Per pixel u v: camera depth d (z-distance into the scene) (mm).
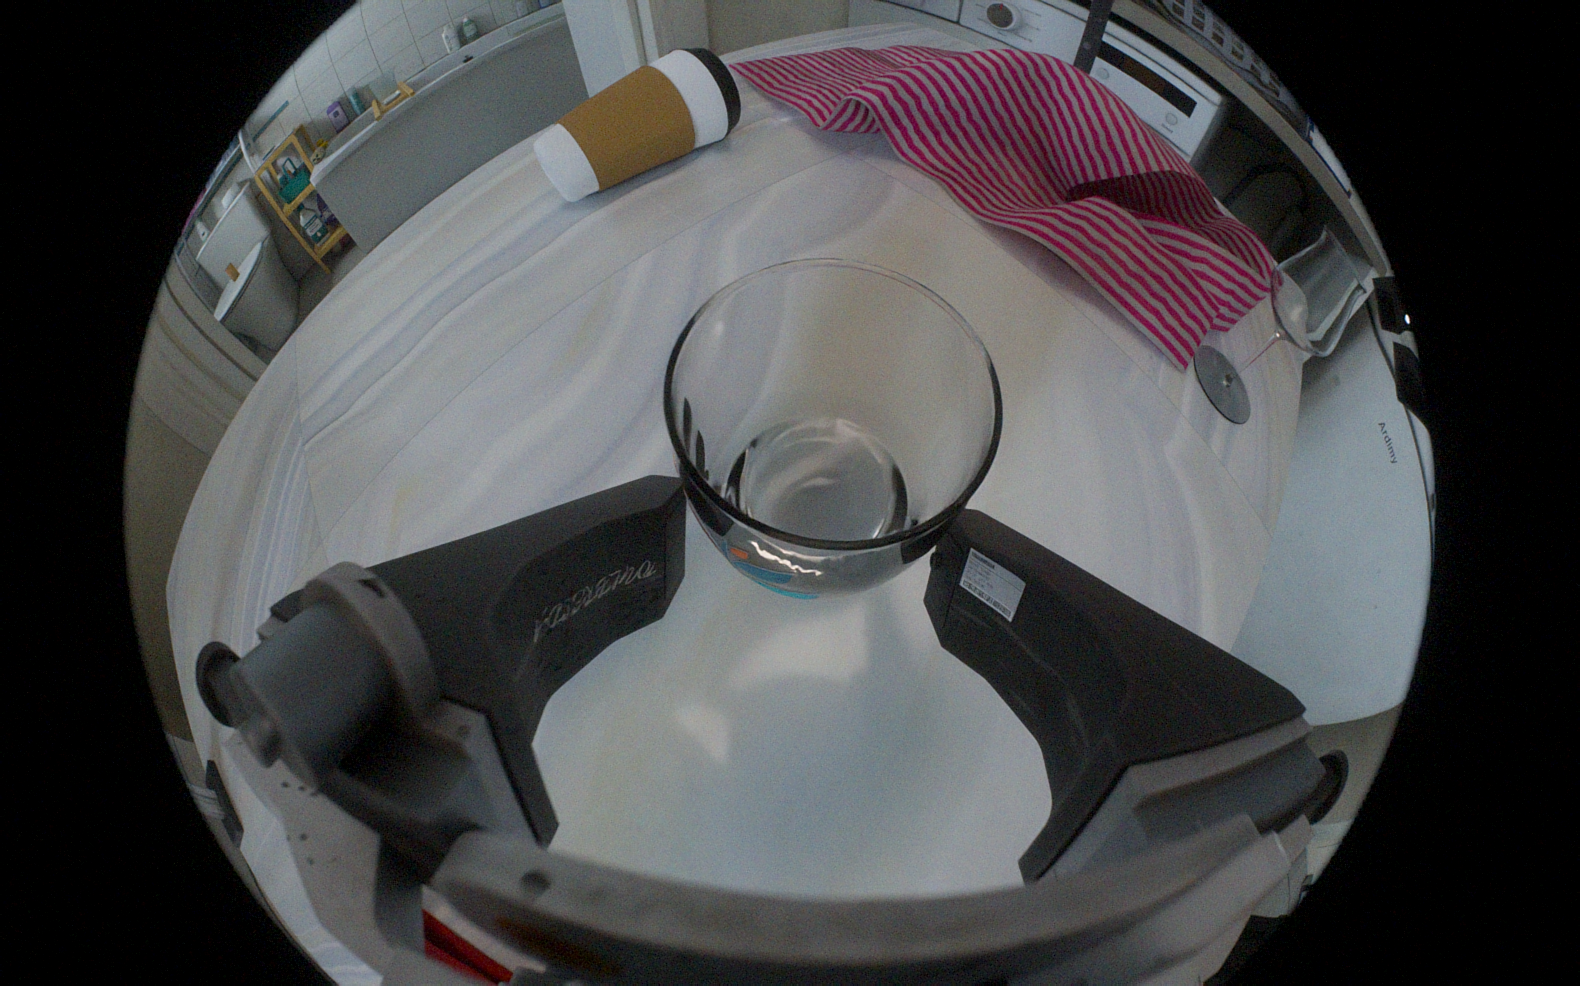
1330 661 419
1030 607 75
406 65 976
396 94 911
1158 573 148
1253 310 199
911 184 216
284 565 154
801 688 141
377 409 179
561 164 178
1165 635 54
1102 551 152
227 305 760
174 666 276
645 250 200
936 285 191
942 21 421
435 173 1238
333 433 176
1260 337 191
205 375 264
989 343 180
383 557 155
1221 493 158
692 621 148
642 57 463
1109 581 148
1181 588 146
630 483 101
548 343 184
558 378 178
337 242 1327
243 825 92
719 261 196
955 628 92
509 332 188
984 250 199
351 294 212
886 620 147
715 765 134
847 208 208
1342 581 369
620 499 90
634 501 90
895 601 149
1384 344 157
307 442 176
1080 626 62
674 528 100
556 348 183
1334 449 328
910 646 144
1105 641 55
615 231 206
